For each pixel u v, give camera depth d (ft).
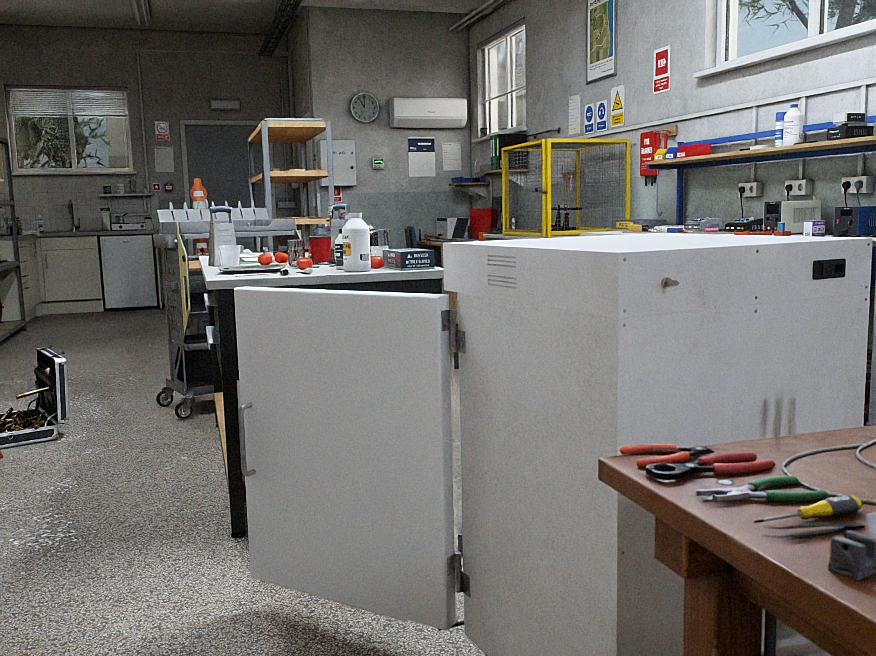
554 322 5.009
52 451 12.592
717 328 4.815
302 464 6.894
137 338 23.945
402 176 29.167
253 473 7.165
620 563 4.680
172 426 13.899
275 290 6.802
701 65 16.402
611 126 19.946
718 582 3.318
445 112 28.651
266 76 33.210
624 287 4.466
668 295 4.615
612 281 4.491
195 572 8.217
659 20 17.717
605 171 20.392
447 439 6.195
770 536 2.809
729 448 3.869
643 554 4.753
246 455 7.228
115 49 31.506
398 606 6.554
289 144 33.807
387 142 28.860
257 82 33.140
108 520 9.680
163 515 9.796
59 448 12.746
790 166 14.184
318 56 27.817
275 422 6.992
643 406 4.625
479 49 28.546
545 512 5.278
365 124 28.560
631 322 4.516
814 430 5.306
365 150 28.674
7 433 12.800
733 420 4.962
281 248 19.538
